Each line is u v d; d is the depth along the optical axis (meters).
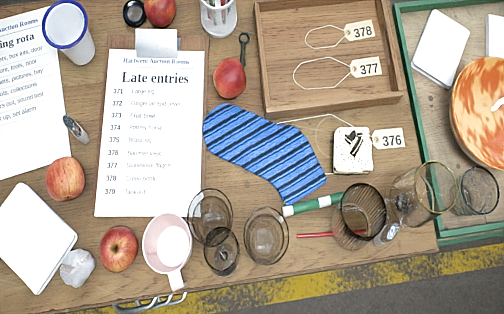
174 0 0.856
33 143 0.817
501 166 0.931
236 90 0.812
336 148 0.801
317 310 1.630
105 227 0.786
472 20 1.069
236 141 0.834
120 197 0.796
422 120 0.997
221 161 0.827
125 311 0.858
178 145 0.825
